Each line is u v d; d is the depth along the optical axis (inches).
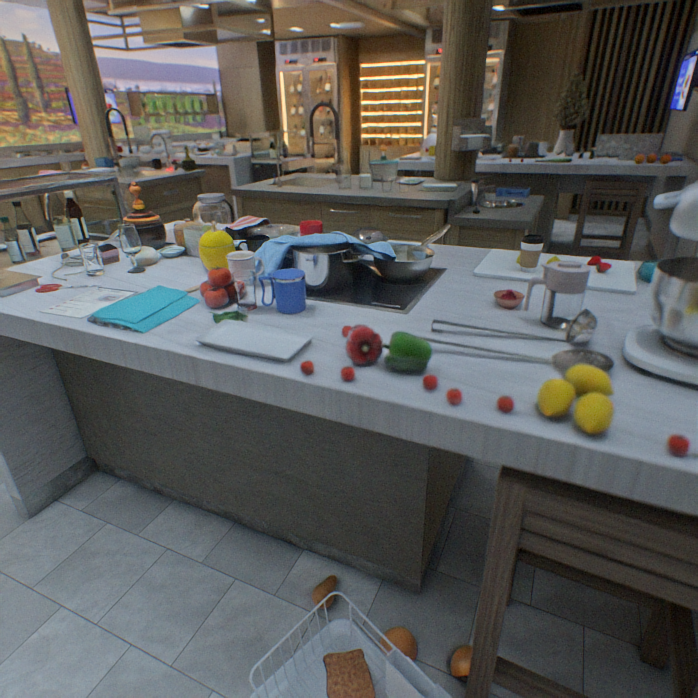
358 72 336.80
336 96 320.96
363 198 120.17
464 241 116.77
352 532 59.24
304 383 37.29
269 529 68.17
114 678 52.27
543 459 31.08
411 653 52.66
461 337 43.59
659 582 32.63
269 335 44.29
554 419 31.99
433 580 61.85
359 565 62.85
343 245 58.25
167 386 62.92
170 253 68.58
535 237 57.00
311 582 61.96
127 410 69.26
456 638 55.16
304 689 48.39
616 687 50.45
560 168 164.72
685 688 40.49
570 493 33.42
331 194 123.43
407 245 61.76
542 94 296.49
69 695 50.94
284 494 61.88
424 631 55.95
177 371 43.32
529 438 30.88
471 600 59.29
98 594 61.28
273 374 38.37
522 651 53.77
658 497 28.85
